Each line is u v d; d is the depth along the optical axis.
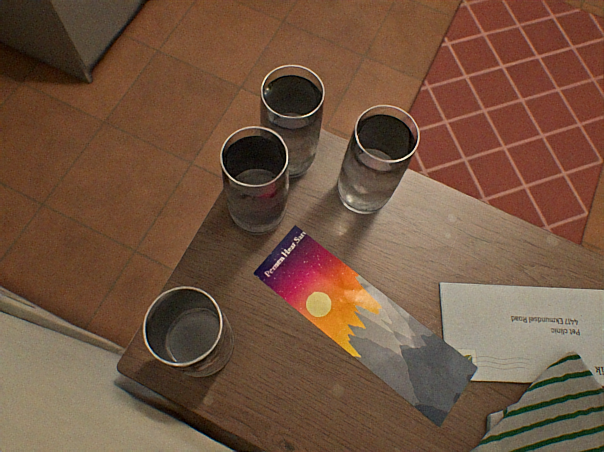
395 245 0.578
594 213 1.500
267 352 0.526
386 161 0.461
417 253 0.576
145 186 1.451
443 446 0.502
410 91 1.625
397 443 0.501
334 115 1.576
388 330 0.540
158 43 1.640
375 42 1.691
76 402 0.321
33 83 1.557
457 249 0.580
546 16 1.768
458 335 0.540
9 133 1.489
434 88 1.628
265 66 1.630
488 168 1.529
